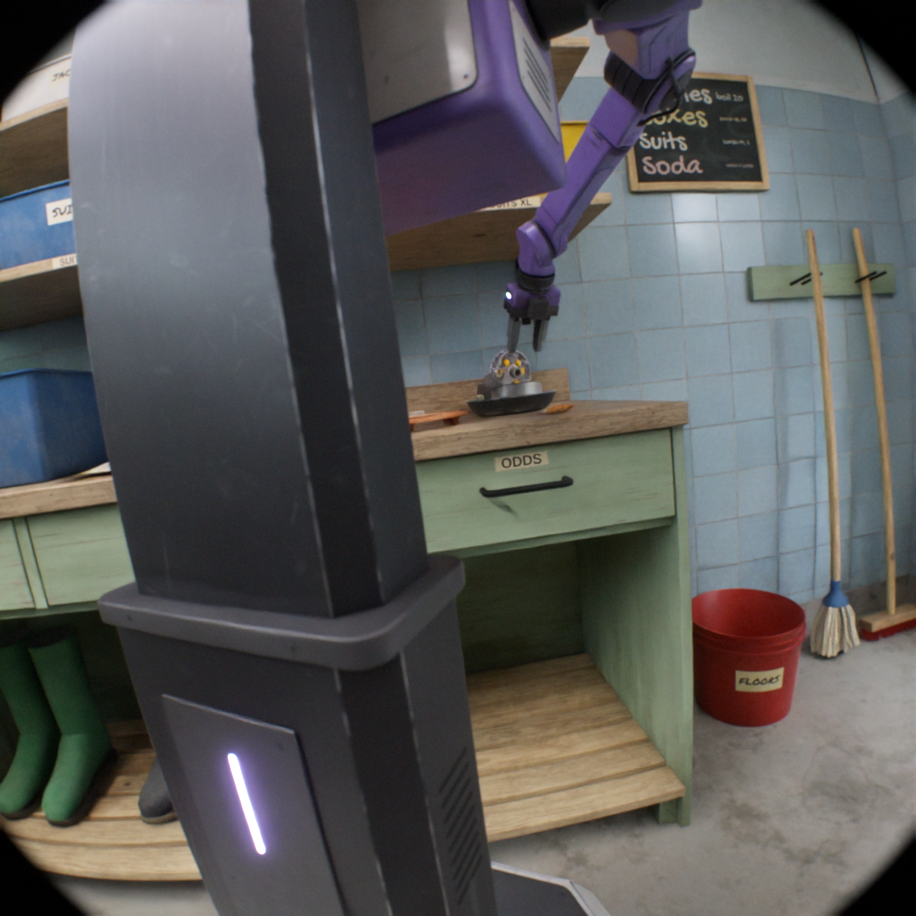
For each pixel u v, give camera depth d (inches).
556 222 31.43
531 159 14.05
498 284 54.02
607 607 50.50
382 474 10.27
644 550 40.26
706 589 61.81
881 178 57.64
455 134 12.09
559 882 25.77
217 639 10.29
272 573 10.17
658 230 55.24
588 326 55.75
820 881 30.07
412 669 9.90
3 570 29.53
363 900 10.32
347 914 10.70
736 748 46.09
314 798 10.18
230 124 8.64
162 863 33.94
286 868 11.11
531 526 33.24
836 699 49.87
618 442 33.18
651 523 35.06
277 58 8.36
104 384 11.43
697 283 56.56
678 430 33.56
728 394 58.76
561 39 36.44
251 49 8.19
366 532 9.82
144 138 9.59
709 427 59.01
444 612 11.28
